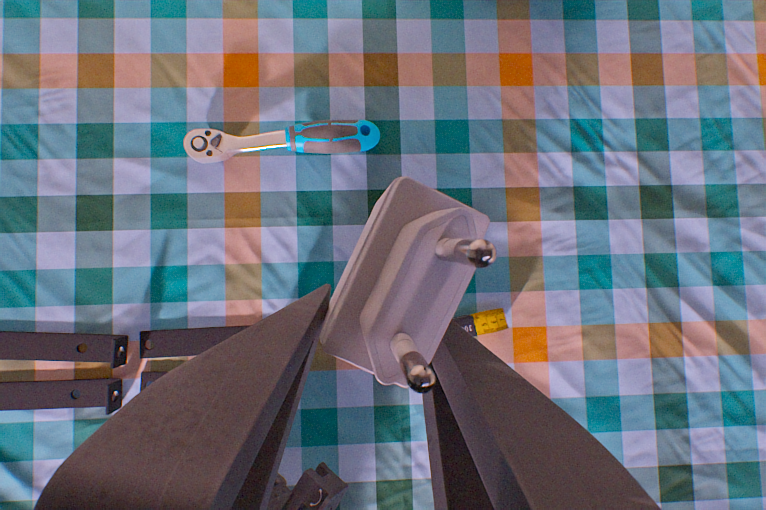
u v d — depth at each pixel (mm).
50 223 404
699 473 423
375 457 408
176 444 52
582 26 443
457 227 69
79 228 405
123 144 412
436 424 93
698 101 445
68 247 404
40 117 409
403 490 407
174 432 54
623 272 431
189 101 418
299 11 428
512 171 431
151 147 413
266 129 420
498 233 426
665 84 444
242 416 59
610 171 436
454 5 437
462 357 86
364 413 410
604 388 423
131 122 413
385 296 70
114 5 419
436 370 96
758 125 447
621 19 446
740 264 438
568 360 423
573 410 420
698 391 428
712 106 446
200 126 417
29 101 410
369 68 429
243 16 425
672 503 420
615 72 442
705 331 432
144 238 408
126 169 411
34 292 400
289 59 425
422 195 88
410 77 431
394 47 431
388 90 429
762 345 434
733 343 433
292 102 423
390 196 89
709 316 433
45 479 391
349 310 89
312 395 408
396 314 70
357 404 410
